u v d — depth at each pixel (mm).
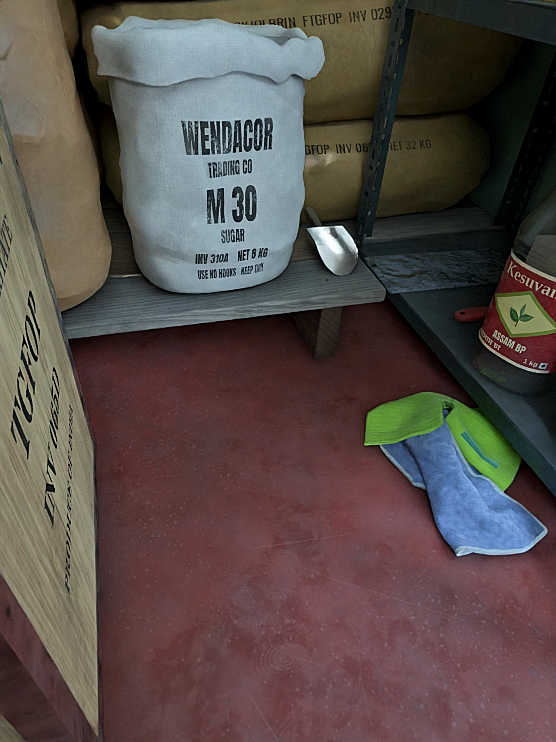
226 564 602
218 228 705
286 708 494
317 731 482
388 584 594
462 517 640
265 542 627
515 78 1117
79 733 378
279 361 897
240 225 711
